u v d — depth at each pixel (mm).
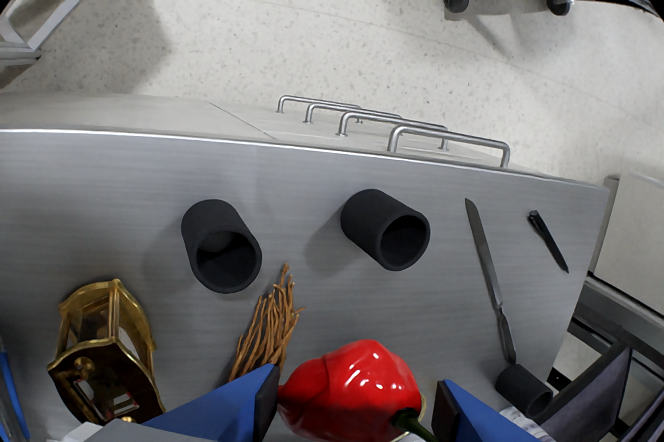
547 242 634
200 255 428
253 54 1257
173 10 1132
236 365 490
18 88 1025
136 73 1153
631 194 1834
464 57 1509
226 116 770
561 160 1843
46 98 768
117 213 405
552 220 623
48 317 406
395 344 582
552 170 1839
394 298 556
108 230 406
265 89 1304
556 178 609
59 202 379
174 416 102
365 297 539
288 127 736
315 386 154
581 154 1885
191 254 362
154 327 454
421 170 512
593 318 1504
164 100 962
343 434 148
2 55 645
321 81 1357
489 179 554
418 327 587
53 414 436
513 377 673
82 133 370
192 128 554
